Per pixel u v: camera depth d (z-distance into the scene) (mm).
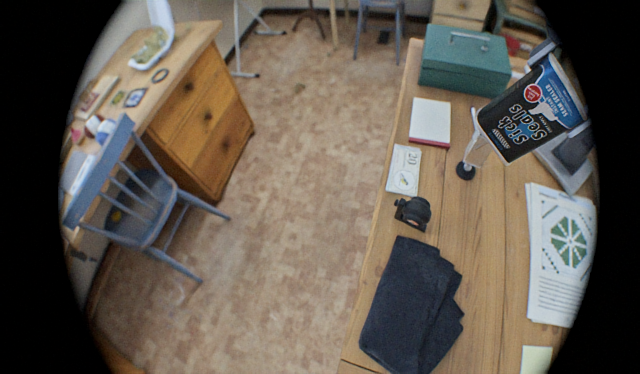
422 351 405
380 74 1892
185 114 1123
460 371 398
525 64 717
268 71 2078
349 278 1247
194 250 1416
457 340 422
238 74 2088
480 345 412
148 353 1173
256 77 2062
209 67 1199
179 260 1398
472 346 413
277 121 1795
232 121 1478
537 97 221
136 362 1152
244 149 1714
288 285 1267
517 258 469
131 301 1313
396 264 476
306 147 1655
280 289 1263
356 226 1365
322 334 1146
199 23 1130
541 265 450
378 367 420
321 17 2387
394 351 397
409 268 461
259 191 1544
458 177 567
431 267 466
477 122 281
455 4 1448
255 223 1448
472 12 1447
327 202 1453
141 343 1199
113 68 1096
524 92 228
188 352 1164
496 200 530
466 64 610
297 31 2316
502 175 555
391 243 518
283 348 1136
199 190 1409
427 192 560
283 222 1429
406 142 628
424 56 639
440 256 482
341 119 1729
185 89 1087
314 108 1808
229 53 2188
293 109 1830
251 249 1379
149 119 873
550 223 484
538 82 214
